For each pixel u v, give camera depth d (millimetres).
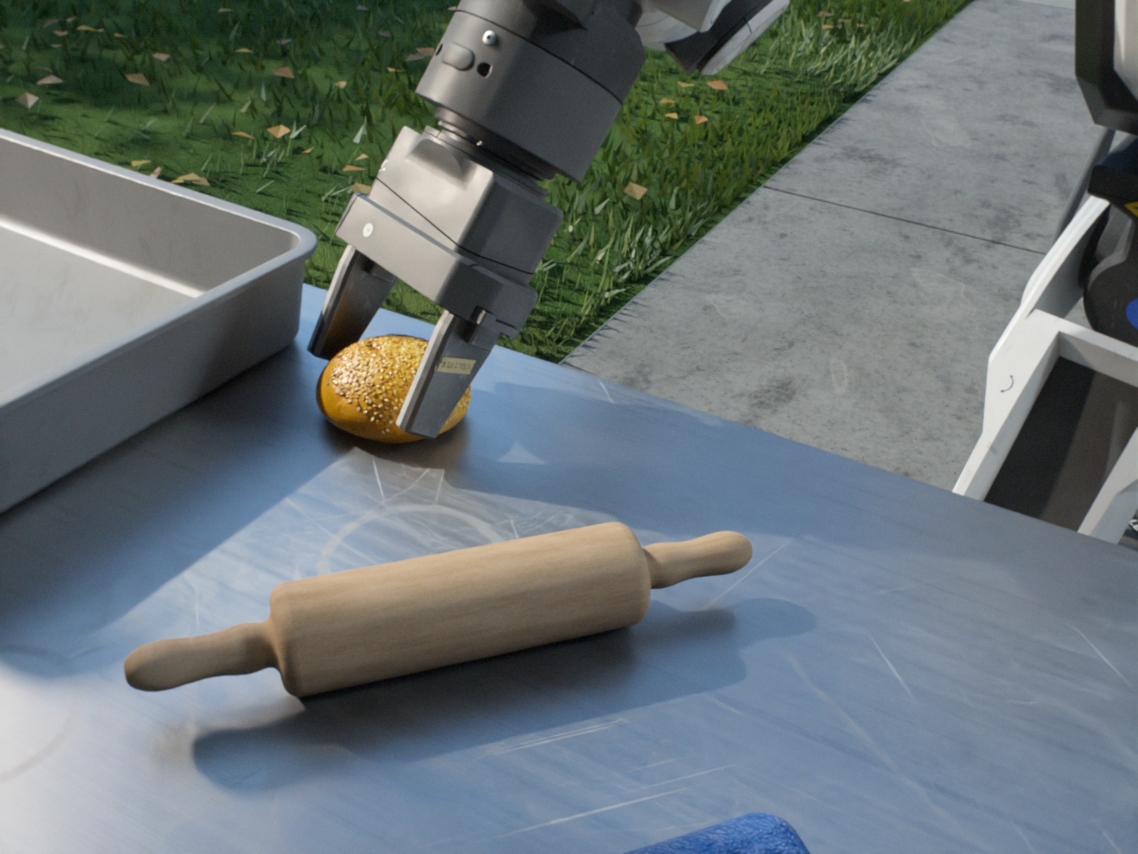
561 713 412
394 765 388
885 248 2867
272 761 386
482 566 414
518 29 487
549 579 416
